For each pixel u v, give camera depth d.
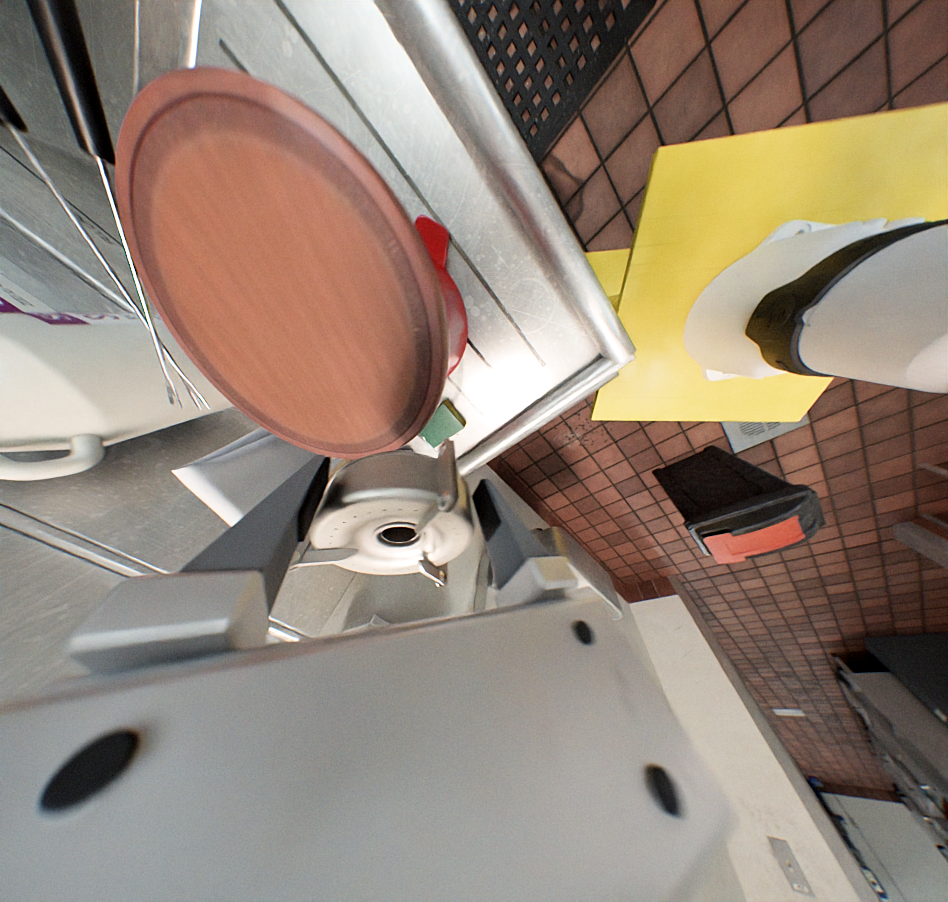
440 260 0.274
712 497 1.050
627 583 2.033
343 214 0.117
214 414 0.454
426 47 0.186
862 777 4.433
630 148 0.732
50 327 0.232
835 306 0.183
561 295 0.285
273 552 0.057
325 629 0.430
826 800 4.979
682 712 1.384
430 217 0.263
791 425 1.119
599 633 0.069
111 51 0.397
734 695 1.304
